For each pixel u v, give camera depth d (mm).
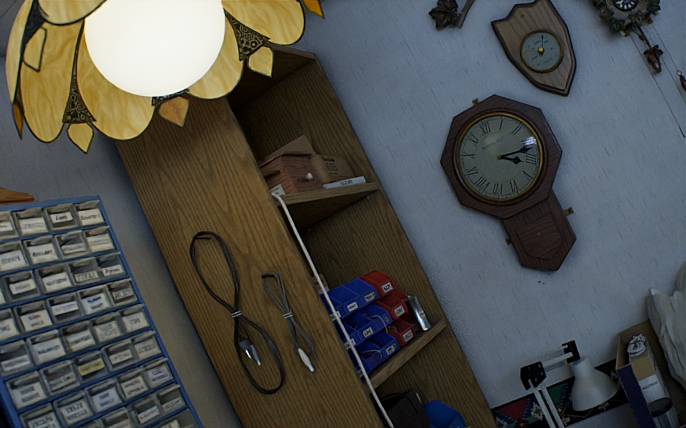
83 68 1000
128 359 923
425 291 1799
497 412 1784
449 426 1640
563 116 1635
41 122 921
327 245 1907
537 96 1657
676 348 1420
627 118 1566
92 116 1016
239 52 1077
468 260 1779
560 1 1602
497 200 1651
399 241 1815
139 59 814
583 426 1685
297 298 1304
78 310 878
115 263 991
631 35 1537
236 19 1050
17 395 723
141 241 1450
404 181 1832
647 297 1476
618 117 1576
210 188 1363
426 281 1795
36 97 919
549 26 1591
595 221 1627
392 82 1816
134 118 1070
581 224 1643
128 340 983
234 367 1386
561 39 1582
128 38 798
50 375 811
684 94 1498
